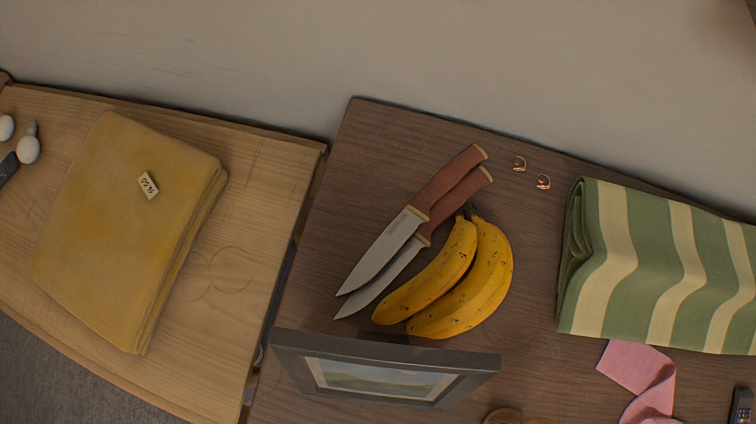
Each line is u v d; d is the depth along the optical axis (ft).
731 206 1.862
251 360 1.970
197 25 1.799
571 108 1.696
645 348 1.625
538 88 1.654
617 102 1.552
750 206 1.779
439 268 1.504
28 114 2.417
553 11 1.259
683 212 1.610
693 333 1.562
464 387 1.152
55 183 2.240
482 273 1.519
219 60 2.050
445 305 1.502
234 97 2.381
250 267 2.113
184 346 1.973
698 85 1.265
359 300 1.671
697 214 1.610
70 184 1.961
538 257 1.767
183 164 2.021
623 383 1.578
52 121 2.390
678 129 1.536
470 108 1.929
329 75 1.977
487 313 1.594
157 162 2.025
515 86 1.691
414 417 1.557
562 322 1.602
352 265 1.745
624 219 1.582
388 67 1.815
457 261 1.511
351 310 1.658
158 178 2.000
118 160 2.017
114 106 2.417
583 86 1.546
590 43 1.327
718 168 1.638
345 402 1.572
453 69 1.711
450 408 1.569
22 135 2.359
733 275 1.432
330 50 1.798
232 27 1.775
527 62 1.536
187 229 2.017
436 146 1.920
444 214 1.761
